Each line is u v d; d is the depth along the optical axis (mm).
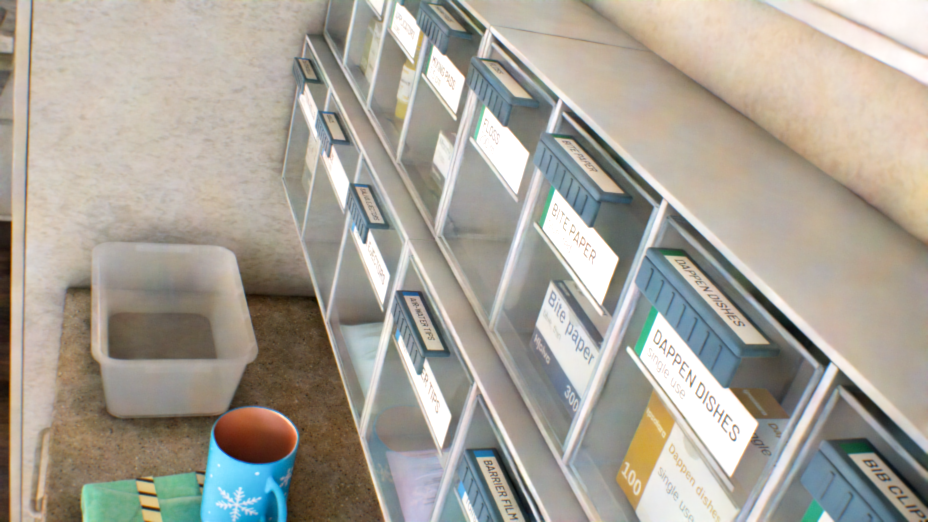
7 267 2903
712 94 708
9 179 2905
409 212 860
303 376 1334
